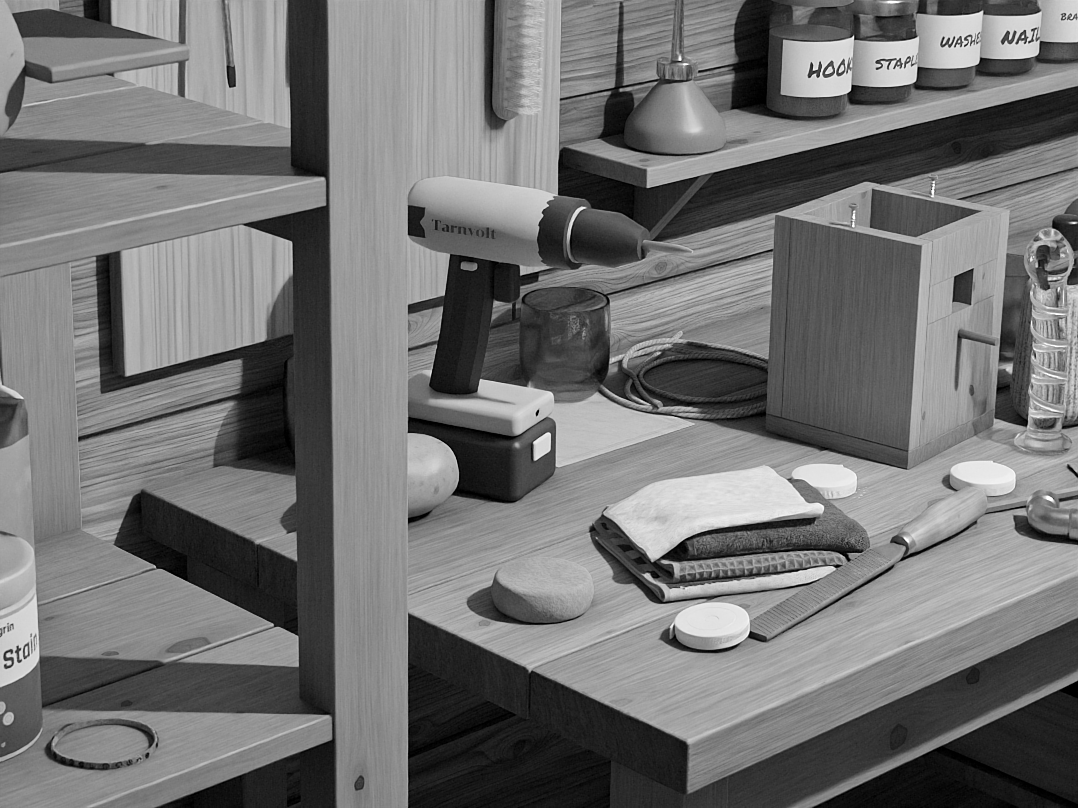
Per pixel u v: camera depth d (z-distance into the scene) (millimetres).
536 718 1844
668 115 2347
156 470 2157
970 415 2272
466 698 2476
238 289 2142
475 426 2119
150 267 2076
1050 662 2089
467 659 1885
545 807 2591
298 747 1752
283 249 2164
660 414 2323
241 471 2181
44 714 1760
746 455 2234
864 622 1918
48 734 1733
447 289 2121
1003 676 2048
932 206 2275
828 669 1843
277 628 1893
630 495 2144
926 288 2165
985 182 2829
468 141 2274
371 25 1638
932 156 2754
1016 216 2882
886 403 2204
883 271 2173
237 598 2130
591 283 2452
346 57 1631
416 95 2221
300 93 1648
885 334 2187
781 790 1888
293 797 2362
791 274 2230
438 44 2223
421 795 2467
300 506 1742
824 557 1990
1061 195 2930
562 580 1920
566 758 2595
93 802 1647
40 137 1728
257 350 2197
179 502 2115
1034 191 2893
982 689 2033
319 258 1670
